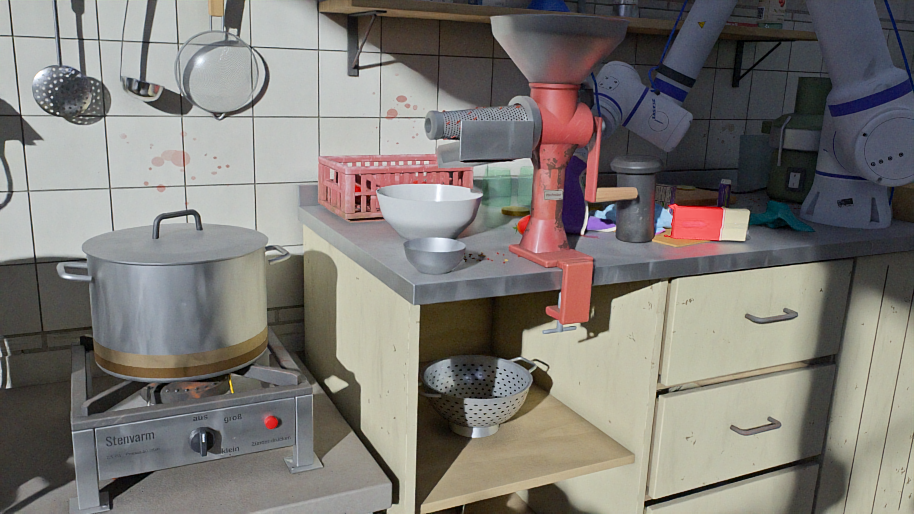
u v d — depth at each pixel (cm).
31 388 159.7
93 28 153.2
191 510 118.8
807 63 243.4
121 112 159.1
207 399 123.3
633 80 169.3
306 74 174.1
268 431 128.3
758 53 233.2
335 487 126.8
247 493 124.1
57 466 130.0
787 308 159.4
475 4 172.6
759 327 157.8
